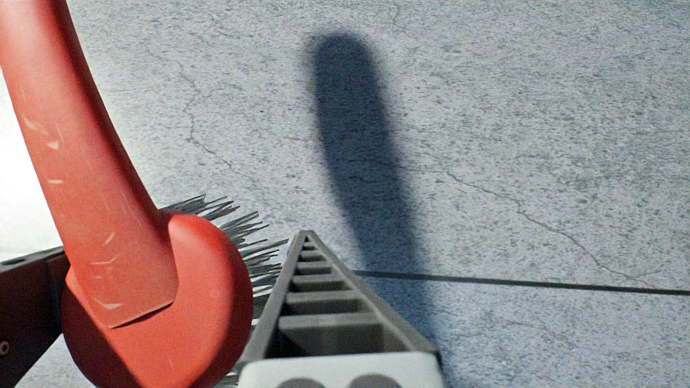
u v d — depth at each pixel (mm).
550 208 185
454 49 217
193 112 195
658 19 233
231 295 93
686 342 165
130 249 91
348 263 171
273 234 174
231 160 187
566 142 199
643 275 175
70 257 93
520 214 183
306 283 72
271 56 210
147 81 201
